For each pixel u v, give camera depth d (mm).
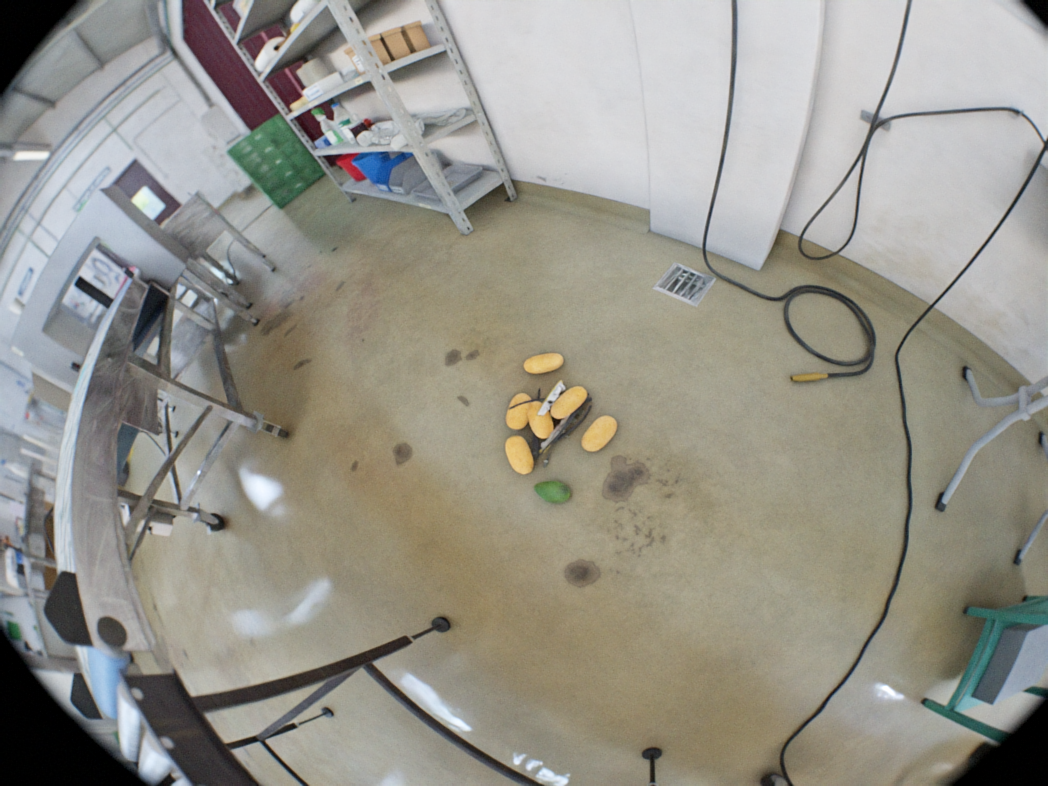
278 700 463
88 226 444
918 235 541
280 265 1715
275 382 1173
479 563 705
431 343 1070
